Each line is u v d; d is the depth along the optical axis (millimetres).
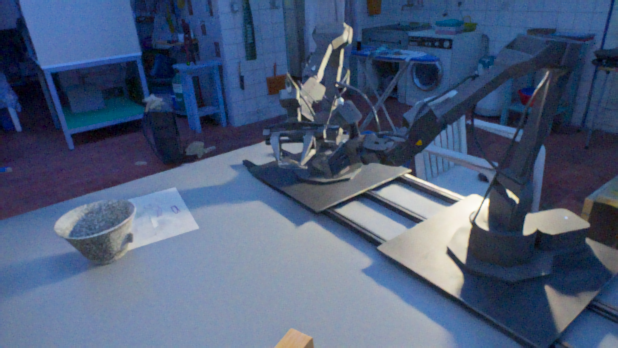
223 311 815
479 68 4315
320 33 1199
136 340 759
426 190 1206
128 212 1021
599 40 3702
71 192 3335
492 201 871
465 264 848
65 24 3840
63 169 3792
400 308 795
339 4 2814
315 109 5093
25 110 5909
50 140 4590
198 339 753
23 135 4818
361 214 1120
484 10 4480
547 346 664
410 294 828
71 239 892
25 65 7885
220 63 4349
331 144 1269
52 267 980
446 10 4836
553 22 3962
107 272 951
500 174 850
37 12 3684
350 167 839
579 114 4024
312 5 3022
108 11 4019
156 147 3871
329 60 1271
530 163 739
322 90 1123
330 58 1269
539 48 674
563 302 748
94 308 844
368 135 808
